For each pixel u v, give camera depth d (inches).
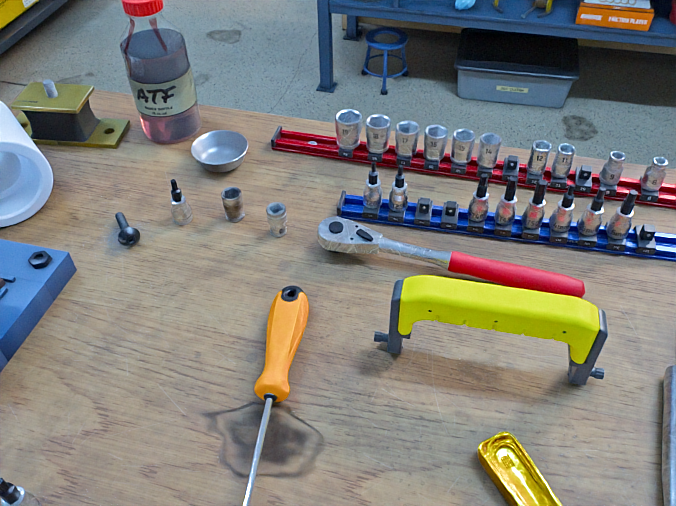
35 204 22.85
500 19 77.87
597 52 97.25
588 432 16.91
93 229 22.62
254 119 27.22
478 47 88.39
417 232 22.26
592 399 17.58
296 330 18.33
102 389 18.05
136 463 16.50
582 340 16.25
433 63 95.98
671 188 23.12
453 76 93.32
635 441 16.72
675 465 15.65
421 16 80.31
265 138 26.26
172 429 17.15
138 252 21.79
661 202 22.92
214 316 19.80
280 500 15.76
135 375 18.35
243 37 102.51
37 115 25.30
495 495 15.77
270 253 21.66
